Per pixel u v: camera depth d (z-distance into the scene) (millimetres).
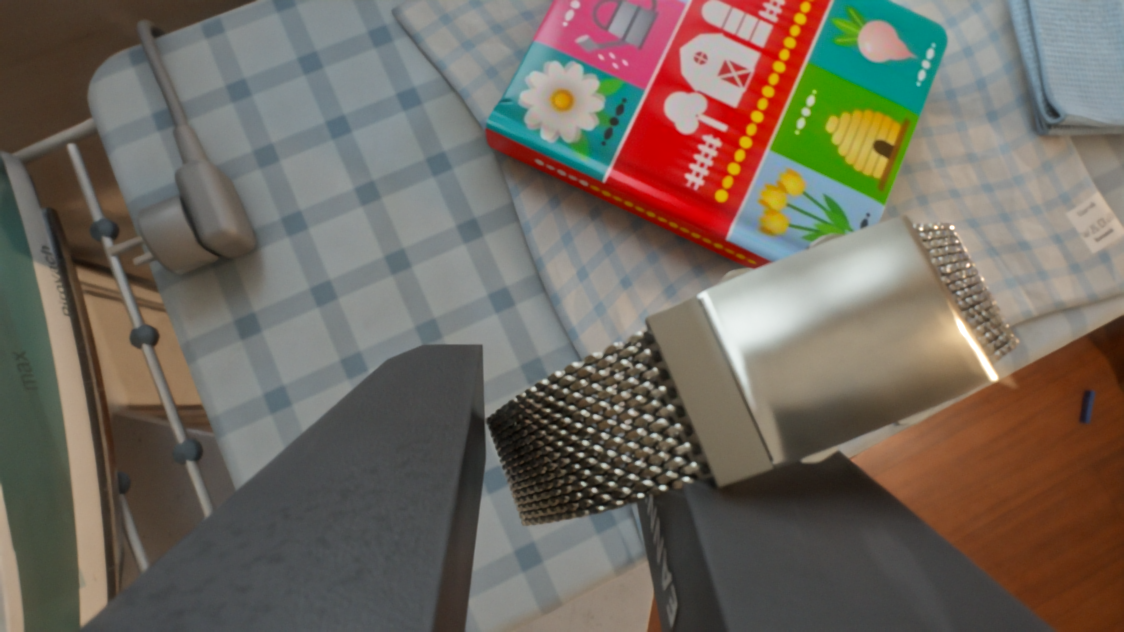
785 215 291
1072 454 1219
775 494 69
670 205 291
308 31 324
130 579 362
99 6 430
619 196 299
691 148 293
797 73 301
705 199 292
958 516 1186
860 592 57
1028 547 1184
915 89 303
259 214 307
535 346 305
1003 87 341
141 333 309
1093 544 1193
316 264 305
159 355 773
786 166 294
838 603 56
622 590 378
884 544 63
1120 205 337
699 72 298
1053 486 1206
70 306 301
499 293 308
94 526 277
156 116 311
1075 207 332
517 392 301
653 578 85
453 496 67
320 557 59
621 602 377
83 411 287
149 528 367
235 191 298
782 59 301
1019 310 321
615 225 316
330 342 299
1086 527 1197
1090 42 335
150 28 315
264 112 315
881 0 310
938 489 1191
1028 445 1216
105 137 310
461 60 324
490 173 317
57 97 489
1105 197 337
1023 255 326
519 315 307
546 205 314
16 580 229
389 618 53
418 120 320
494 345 304
